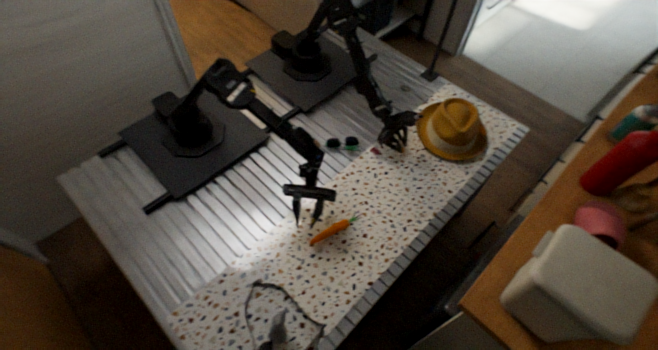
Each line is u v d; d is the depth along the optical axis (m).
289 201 1.155
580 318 0.617
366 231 1.102
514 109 2.430
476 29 2.936
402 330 1.614
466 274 1.201
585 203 0.942
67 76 1.416
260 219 1.116
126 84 1.607
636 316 0.610
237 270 1.021
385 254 1.062
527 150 2.231
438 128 1.266
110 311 1.620
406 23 2.903
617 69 2.695
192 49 2.672
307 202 1.153
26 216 1.670
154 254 1.042
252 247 1.061
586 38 2.907
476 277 1.125
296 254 1.052
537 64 2.708
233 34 2.792
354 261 1.046
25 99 1.372
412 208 1.154
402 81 1.514
